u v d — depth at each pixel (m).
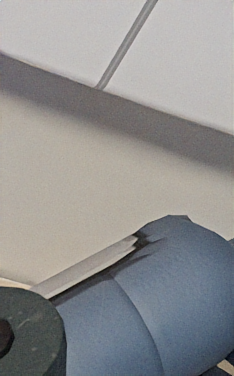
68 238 0.248
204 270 0.073
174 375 0.073
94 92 0.197
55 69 0.159
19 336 0.069
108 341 0.070
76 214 0.238
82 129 0.208
